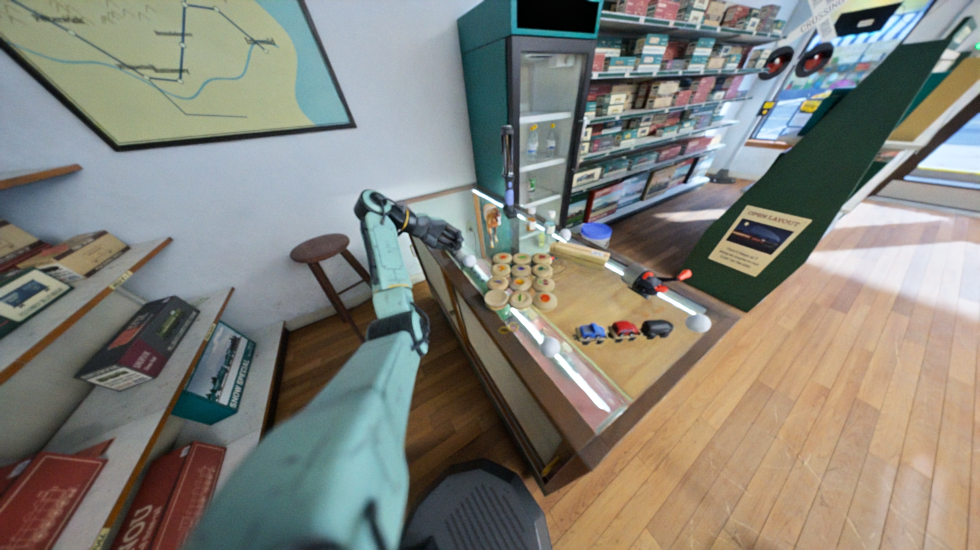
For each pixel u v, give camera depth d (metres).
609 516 0.911
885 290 1.764
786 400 1.202
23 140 0.842
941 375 1.257
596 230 2.293
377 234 0.480
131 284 1.192
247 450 1.058
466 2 1.267
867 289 1.782
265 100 1.082
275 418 1.273
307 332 1.754
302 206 1.388
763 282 1.519
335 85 1.167
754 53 2.640
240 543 0.101
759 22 2.332
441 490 0.811
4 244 0.812
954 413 1.116
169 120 0.976
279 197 1.309
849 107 1.030
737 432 1.105
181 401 1.012
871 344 1.423
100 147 0.931
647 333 0.463
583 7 1.091
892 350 1.385
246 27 0.949
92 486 0.672
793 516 0.884
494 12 1.030
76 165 0.914
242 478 0.127
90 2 0.770
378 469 0.150
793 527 0.862
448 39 1.314
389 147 1.455
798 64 2.859
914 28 2.466
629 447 1.082
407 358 0.325
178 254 1.221
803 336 1.492
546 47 1.101
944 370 1.277
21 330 0.678
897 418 1.114
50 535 0.582
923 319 1.543
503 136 0.805
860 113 1.014
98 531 0.597
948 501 0.892
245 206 1.255
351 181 1.449
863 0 2.616
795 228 1.307
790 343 1.458
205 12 0.885
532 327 1.190
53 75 0.803
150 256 1.030
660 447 1.075
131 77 0.879
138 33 0.840
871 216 2.674
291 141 1.209
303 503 0.111
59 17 0.758
